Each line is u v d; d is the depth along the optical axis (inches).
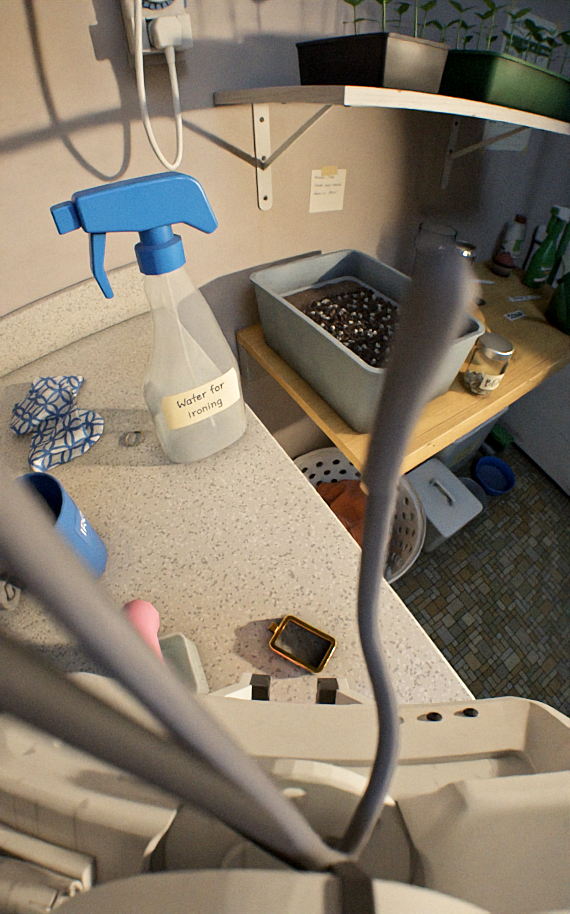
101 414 15.93
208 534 12.30
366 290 23.77
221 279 22.94
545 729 3.46
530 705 4.14
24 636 10.24
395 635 10.03
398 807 2.66
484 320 24.58
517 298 29.42
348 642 10.03
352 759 3.48
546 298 29.96
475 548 45.97
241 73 13.57
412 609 42.03
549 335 25.99
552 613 39.50
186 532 12.37
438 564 45.14
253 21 11.70
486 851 2.02
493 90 10.74
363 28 13.52
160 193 7.02
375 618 2.42
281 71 14.18
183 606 10.88
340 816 2.48
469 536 47.07
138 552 11.98
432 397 20.88
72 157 13.25
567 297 24.30
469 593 42.47
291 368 23.60
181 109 13.88
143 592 11.16
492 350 18.75
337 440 20.26
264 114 15.70
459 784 2.41
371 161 20.83
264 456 14.09
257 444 14.44
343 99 8.73
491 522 48.02
